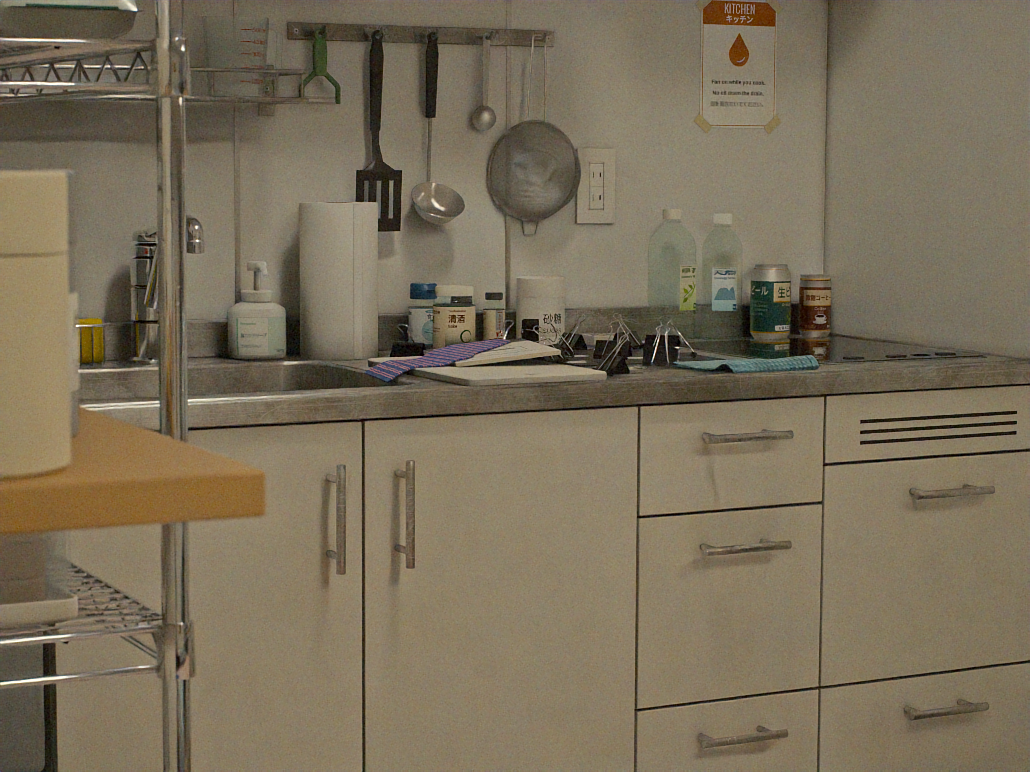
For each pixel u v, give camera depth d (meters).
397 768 2.900
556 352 3.110
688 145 3.694
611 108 3.622
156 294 3.187
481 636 2.939
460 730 2.937
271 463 2.783
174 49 1.443
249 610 2.788
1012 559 3.332
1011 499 3.321
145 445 0.910
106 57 1.572
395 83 3.447
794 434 3.134
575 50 3.583
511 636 2.959
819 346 3.529
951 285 3.536
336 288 3.281
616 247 3.650
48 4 1.440
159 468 0.844
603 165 3.617
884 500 3.215
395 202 3.424
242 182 3.349
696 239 3.717
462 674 2.931
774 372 3.109
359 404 2.819
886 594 3.232
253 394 2.820
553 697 2.996
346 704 2.859
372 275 3.311
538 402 2.934
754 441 3.105
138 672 1.480
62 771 2.697
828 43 3.801
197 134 3.311
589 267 3.630
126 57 3.252
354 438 2.831
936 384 3.226
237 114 3.335
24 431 0.812
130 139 3.266
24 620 1.470
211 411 2.731
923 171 3.587
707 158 3.713
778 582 3.144
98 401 2.732
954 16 3.501
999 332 3.437
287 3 3.356
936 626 3.278
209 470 0.839
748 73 3.733
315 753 2.846
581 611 3.004
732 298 3.646
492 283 3.553
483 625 2.939
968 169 3.487
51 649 2.698
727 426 3.083
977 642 3.316
